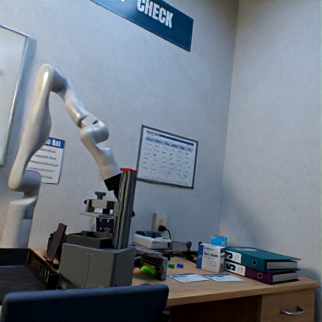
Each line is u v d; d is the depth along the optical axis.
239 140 1.968
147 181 1.677
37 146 1.098
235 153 1.978
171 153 1.781
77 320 0.633
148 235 1.431
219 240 1.708
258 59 1.954
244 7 2.155
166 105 1.778
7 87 1.267
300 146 1.593
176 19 1.850
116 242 0.839
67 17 1.447
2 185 1.252
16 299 0.566
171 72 1.811
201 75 1.959
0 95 1.250
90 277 0.787
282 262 1.254
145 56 1.704
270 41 1.895
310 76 1.616
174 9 1.843
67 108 1.067
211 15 2.038
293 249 1.524
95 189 1.493
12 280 0.827
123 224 0.842
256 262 1.207
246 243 1.776
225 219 1.949
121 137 1.592
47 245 1.347
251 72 1.985
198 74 1.943
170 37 1.815
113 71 1.580
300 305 1.279
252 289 1.067
